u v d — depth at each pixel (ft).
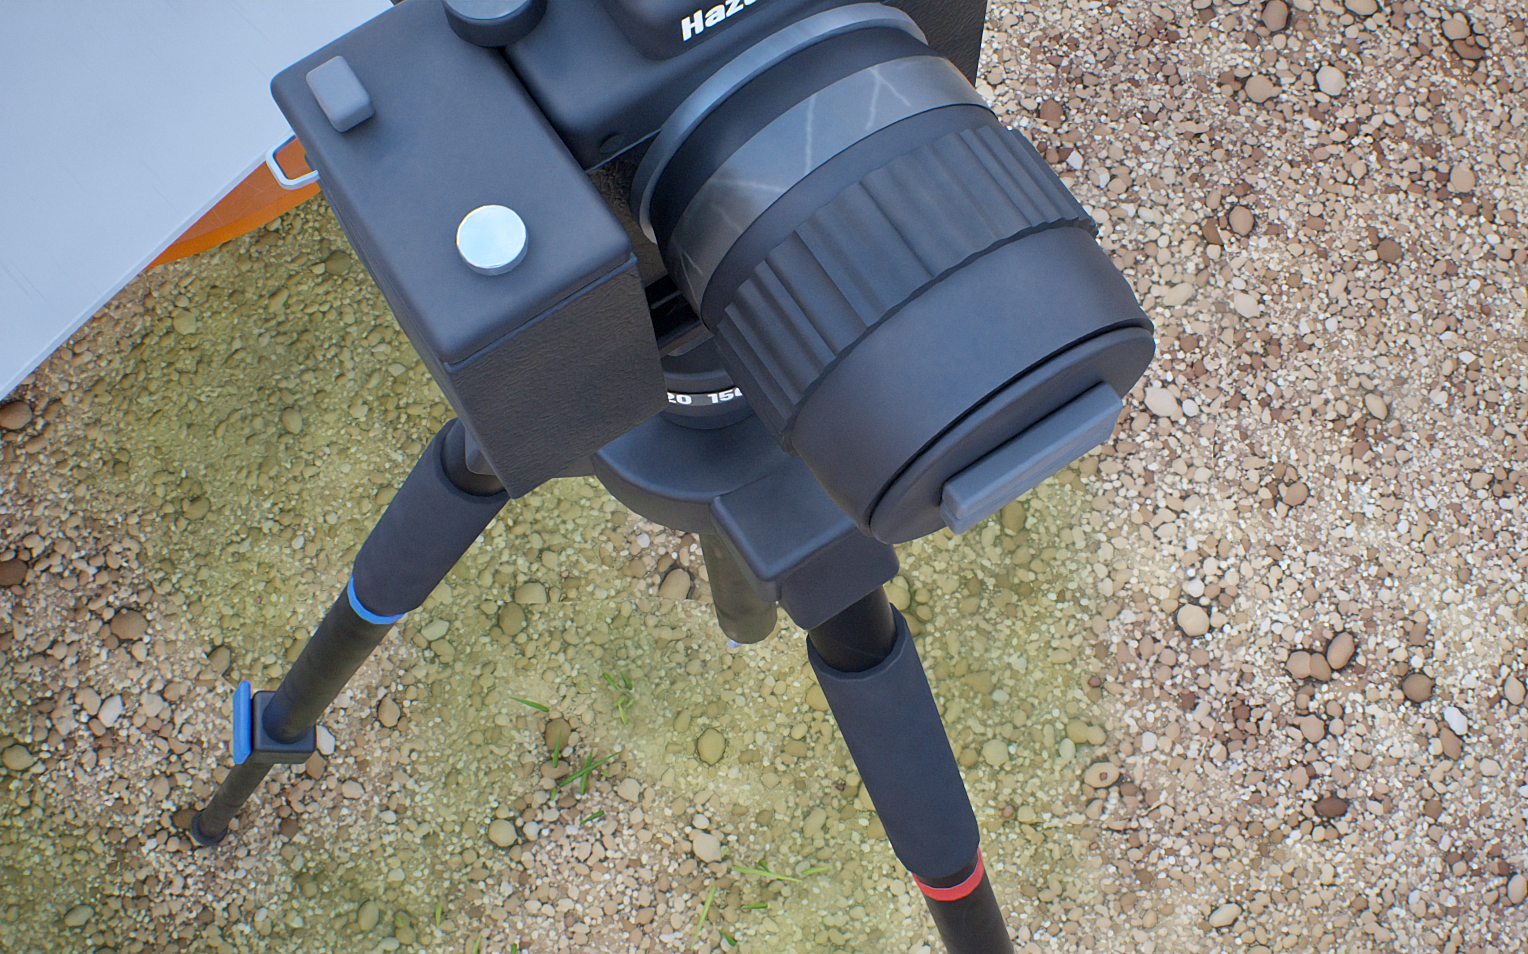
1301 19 5.291
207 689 4.694
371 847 4.575
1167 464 4.879
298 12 4.437
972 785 4.626
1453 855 4.563
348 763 4.639
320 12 4.436
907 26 1.236
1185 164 5.144
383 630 2.562
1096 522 4.831
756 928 4.519
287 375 4.955
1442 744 4.650
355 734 4.661
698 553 4.807
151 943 4.493
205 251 5.068
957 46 1.339
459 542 2.145
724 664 4.719
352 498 4.851
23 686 4.692
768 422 1.215
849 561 1.809
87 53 4.410
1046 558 4.802
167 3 4.451
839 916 4.528
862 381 1.130
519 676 4.709
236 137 4.333
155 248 4.251
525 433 1.255
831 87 1.157
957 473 1.172
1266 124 5.184
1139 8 5.297
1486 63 5.253
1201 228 5.084
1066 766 4.640
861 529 1.203
